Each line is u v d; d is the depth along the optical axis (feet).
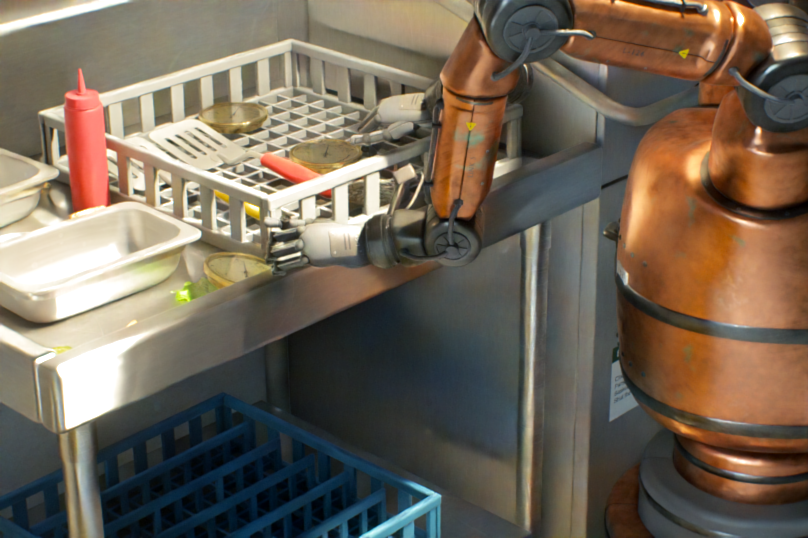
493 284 9.108
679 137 7.120
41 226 7.866
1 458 9.294
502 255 8.996
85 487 6.690
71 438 6.583
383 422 10.100
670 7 6.134
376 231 6.639
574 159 8.131
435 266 7.596
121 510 9.018
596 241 8.513
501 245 8.979
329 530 9.001
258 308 6.861
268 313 6.911
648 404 7.323
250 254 7.473
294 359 10.514
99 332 6.879
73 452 6.609
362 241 6.707
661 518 7.635
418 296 9.550
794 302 6.798
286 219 6.779
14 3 8.528
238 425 9.491
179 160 8.481
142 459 9.401
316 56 9.216
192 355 6.670
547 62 8.279
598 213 8.452
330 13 9.371
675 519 7.541
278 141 8.744
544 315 8.589
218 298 6.736
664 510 7.588
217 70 9.007
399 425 10.006
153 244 7.464
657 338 7.112
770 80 6.261
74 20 8.654
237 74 9.129
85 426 6.583
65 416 6.291
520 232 8.429
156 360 6.540
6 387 6.458
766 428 7.062
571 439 9.053
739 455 7.435
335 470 9.609
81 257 7.409
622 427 9.167
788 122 6.400
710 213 6.735
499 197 7.786
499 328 9.178
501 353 9.226
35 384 6.318
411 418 9.911
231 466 9.134
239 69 9.130
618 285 7.327
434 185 6.478
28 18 8.626
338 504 9.258
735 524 7.382
